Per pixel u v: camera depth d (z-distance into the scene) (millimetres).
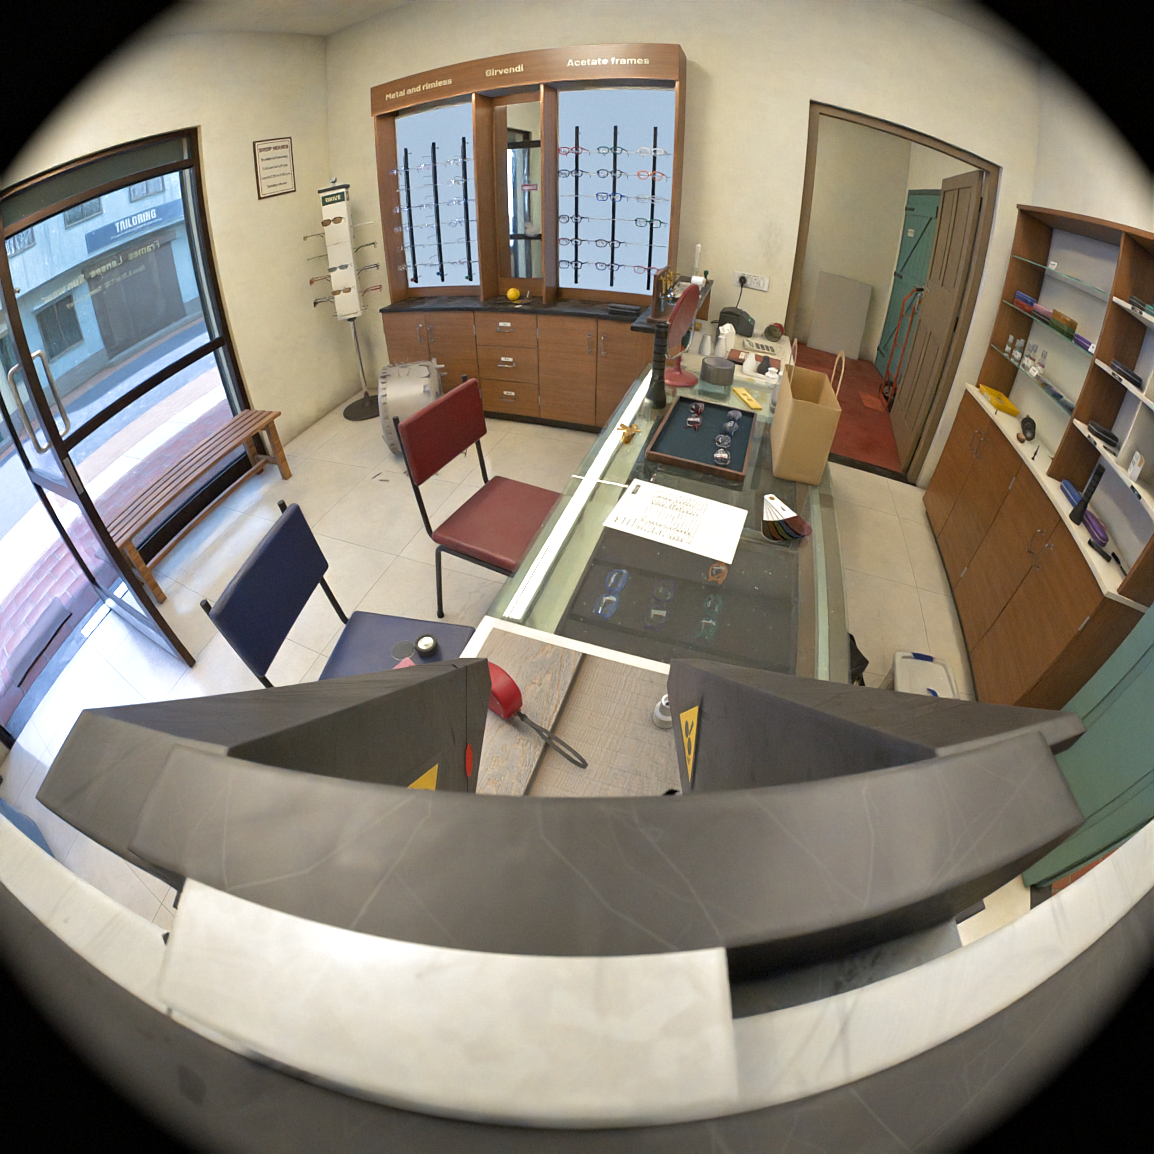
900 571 2114
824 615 747
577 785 543
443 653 1246
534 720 607
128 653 1671
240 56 1135
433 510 2411
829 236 3845
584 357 2592
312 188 2292
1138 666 693
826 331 4483
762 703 57
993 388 1835
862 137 2919
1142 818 540
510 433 2977
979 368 2026
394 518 2368
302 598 1104
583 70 1507
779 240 2068
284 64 1441
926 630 1839
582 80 1704
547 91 1680
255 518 2398
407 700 60
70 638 1687
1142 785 584
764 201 1946
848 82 1273
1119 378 773
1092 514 1021
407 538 2256
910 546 2255
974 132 1132
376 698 50
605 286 2536
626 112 1768
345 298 2670
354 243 2751
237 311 2214
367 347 3352
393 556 2165
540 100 1692
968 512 1850
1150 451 736
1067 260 1074
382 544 2226
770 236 2071
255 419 2389
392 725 55
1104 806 713
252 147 1681
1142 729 635
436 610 1936
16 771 1061
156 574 2066
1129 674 727
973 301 1825
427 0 1348
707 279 2203
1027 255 1290
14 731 1201
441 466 1546
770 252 2134
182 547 2227
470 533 1592
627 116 1785
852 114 1423
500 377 2840
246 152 1666
